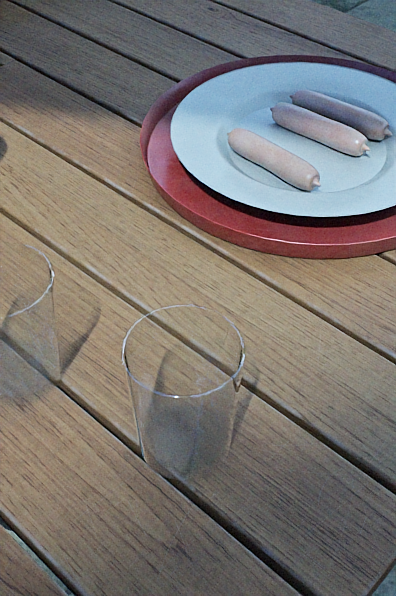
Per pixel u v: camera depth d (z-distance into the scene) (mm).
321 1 2752
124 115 820
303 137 768
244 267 649
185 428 526
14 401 543
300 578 450
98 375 560
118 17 986
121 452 512
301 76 828
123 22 976
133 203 707
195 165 704
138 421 530
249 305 611
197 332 590
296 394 547
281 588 445
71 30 968
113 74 880
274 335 588
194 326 595
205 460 507
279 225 681
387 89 804
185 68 890
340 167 731
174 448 514
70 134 790
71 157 760
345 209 657
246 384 561
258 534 469
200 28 964
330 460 507
